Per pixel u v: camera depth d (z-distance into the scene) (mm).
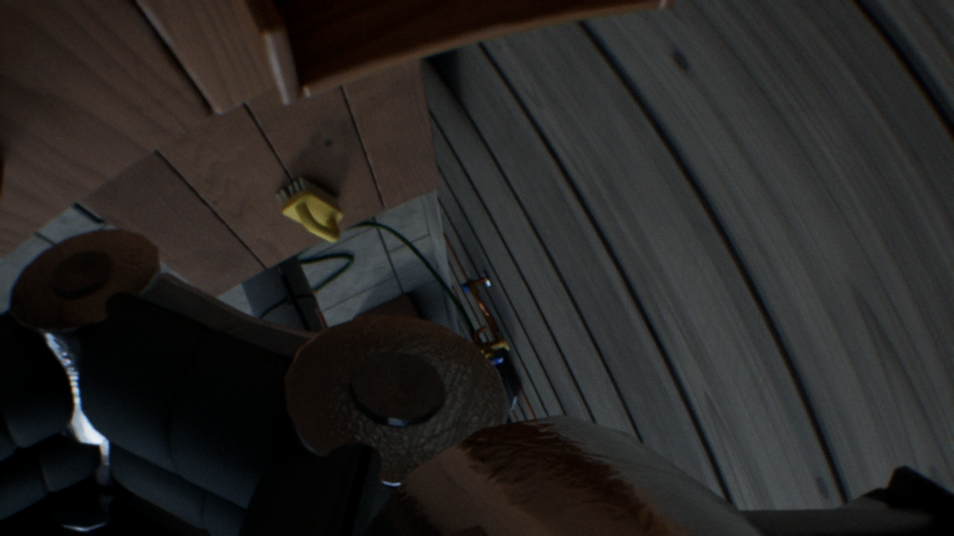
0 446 55
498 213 1340
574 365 1371
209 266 1172
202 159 842
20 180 232
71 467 71
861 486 485
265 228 1140
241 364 52
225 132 807
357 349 54
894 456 418
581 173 767
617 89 529
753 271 503
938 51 186
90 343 53
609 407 1248
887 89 234
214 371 52
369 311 3353
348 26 185
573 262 1011
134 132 249
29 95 186
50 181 246
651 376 918
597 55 520
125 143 253
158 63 213
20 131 202
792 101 325
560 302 1225
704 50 376
